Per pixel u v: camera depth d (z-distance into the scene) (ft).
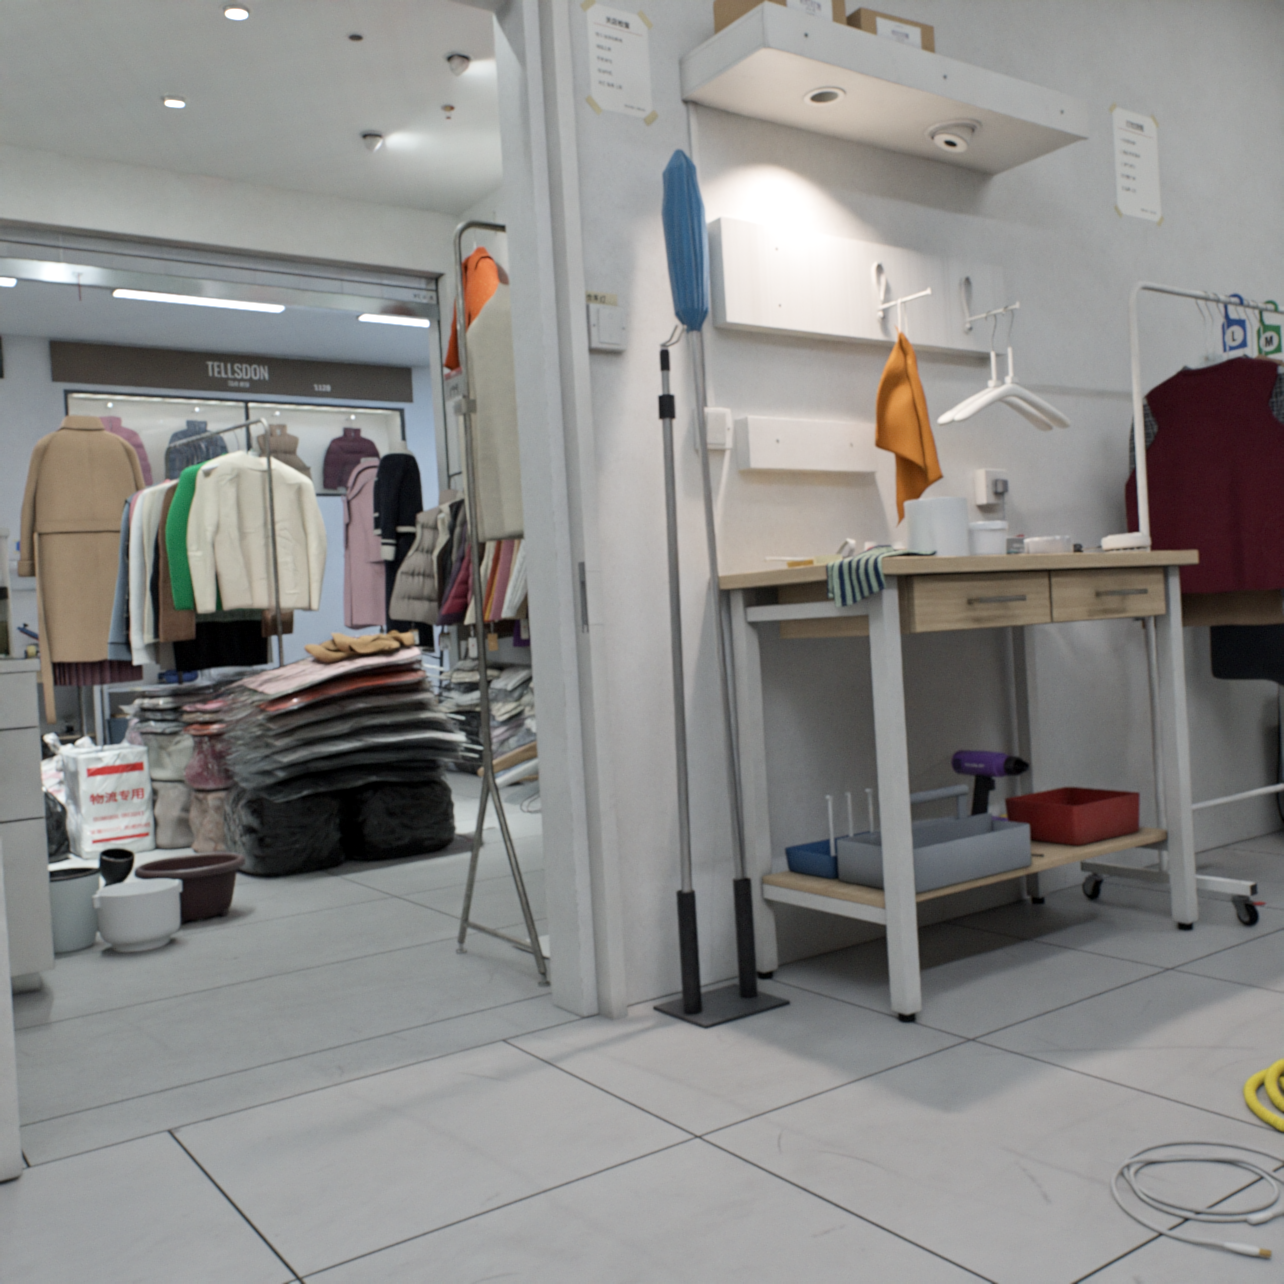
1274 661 11.240
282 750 13.418
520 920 10.801
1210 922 9.391
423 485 38.070
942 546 7.791
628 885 8.194
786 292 8.902
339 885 12.858
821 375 9.300
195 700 16.131
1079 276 11.124
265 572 15.572
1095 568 8.808
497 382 9.576
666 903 8.365
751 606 8.557
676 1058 7.128
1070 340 11.026
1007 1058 6.819
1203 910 9.760
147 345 33.553
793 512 9.106
